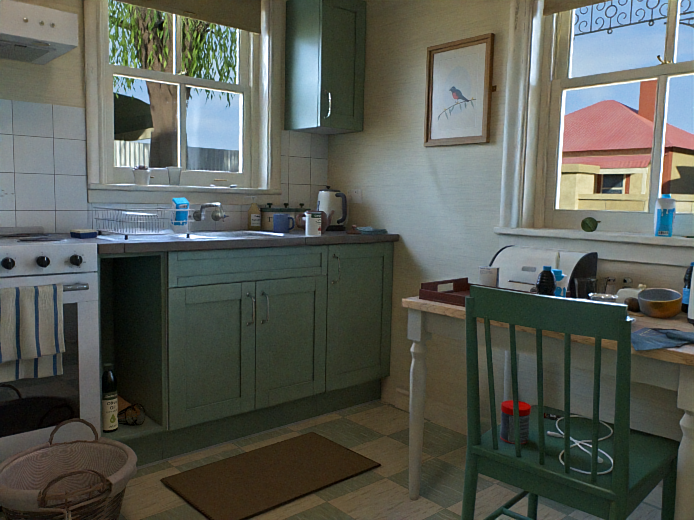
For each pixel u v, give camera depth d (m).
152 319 2.415
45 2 2.472
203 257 2.422
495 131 2.643
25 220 2.491
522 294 1.396
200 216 2.956
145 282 2.449
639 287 2.038
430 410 2.994
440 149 2.880
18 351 1.915
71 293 2.066
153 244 2.246
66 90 2.556
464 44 2.720
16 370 1.944
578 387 2.411
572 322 1.324
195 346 2.444
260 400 2.670
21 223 2.483
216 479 2.297
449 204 2.856
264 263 2.627
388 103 3.123
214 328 2.494
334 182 3.480
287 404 2.855
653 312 1.864
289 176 3.344
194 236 2.580
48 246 2.009
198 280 2.417
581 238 2.335
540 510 2.143
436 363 2.967
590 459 1.501
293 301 2.750
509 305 1.424
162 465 2.429
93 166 2.641
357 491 2.251
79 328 2.094
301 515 2.072
